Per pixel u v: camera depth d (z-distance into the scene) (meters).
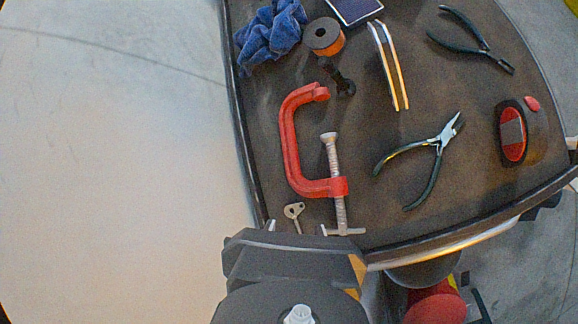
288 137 0.265
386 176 0.215
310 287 0.076
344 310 0.066
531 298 0.423
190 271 0.210
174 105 0.274
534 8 0.408
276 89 0.294
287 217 0.277
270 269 0.111
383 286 0.958
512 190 0.134
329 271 0.115
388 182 0.213
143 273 0.155
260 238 0.144
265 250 0.132
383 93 0.218
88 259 0.104
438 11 0.174
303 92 0.248
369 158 0.225
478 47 0.152
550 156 0.101
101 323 0.079
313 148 0.261
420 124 0.196
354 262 0.137
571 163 0.145
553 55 0.406
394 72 0.159
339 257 0.132
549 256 0.418
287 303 0.065
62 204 0.096
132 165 0.191
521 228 0.607
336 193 0.219
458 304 0.487
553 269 0.362
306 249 0.137
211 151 0.319
